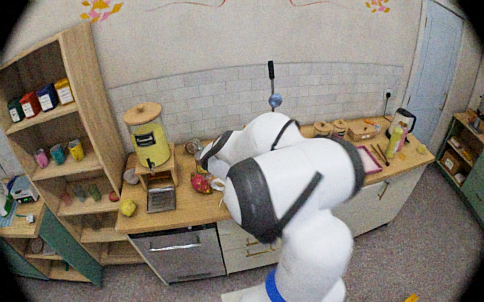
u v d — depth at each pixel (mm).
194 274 1494
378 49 1338
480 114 1609
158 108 989
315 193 288
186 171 1279
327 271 269
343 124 1396
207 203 1109
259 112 1460
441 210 1942
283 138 367
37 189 995
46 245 1222
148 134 965
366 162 1291
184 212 1066
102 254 1651
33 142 1009
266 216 277
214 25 1072
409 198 2145
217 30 1093
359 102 1588
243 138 409
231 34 1123
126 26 949
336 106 1564
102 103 1077
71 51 709
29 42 766
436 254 1553
